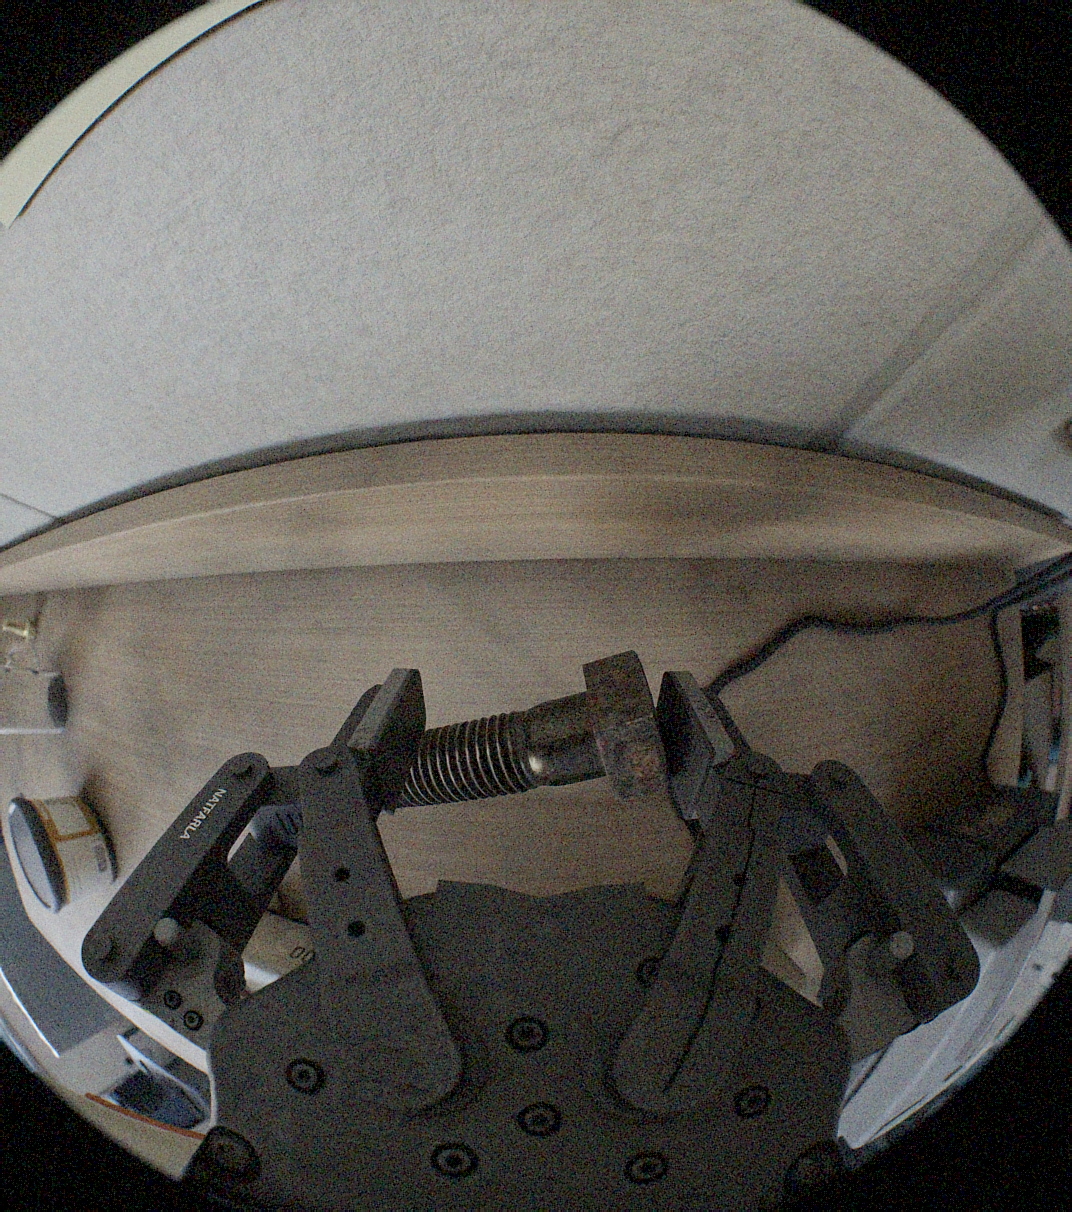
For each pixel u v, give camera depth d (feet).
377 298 0.247
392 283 0.234
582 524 0.502
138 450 0.379
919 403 0.262
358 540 0.552
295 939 0.496
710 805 0.231
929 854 0.366
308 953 0.465
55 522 0.518
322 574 0.700
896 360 0.231
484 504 0.441
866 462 0.354
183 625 0.714
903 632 0.578
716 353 0.296
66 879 0.414
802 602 0.615
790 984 0.302
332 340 0.286
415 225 0.184
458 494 0.414
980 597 0.555
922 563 0.586
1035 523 0.297
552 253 0.212
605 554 0.633
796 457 0.363
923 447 0.336
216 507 0.414
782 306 0.220
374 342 0.297
